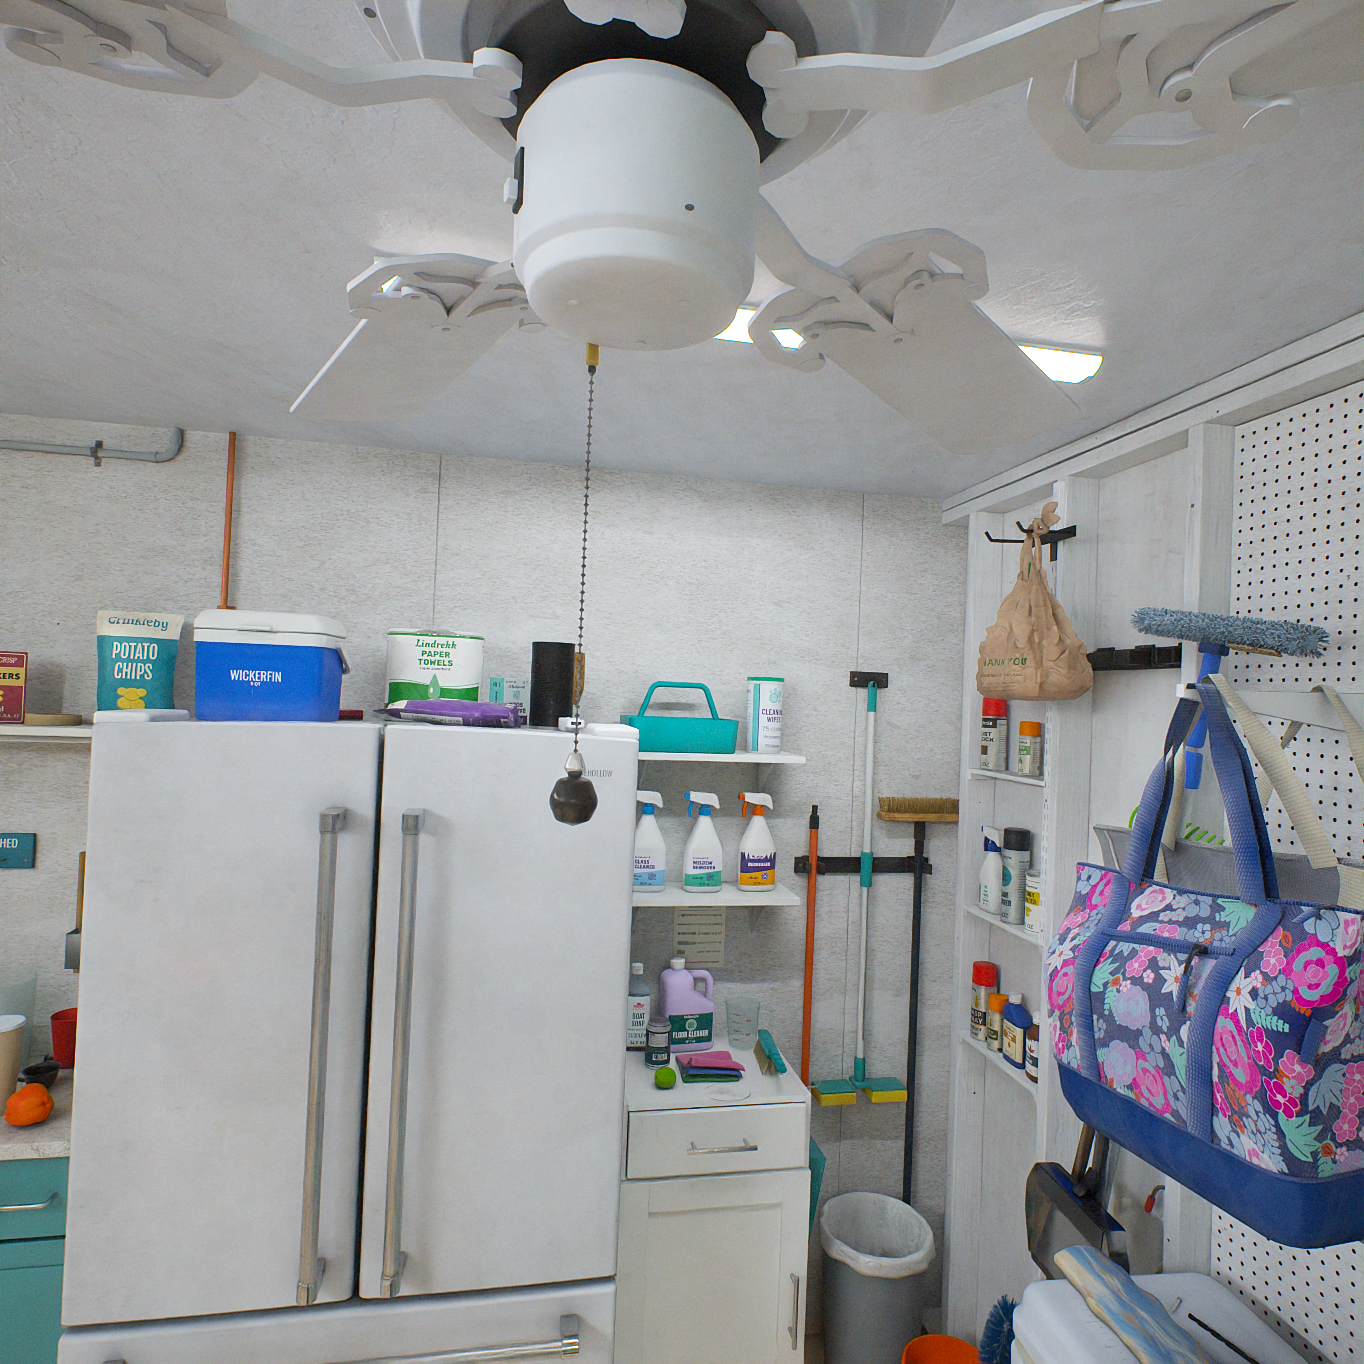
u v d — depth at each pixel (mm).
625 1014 1557
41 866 2112
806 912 2495
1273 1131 924
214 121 966
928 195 1051
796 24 378
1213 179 997
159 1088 1401
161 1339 1398
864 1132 2524
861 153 976
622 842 1556
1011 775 2172
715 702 2448
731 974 2450
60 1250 1733
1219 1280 1562
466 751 1501
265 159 1032
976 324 638
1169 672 1773
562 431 2068
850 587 2531
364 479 2268
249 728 1432
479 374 1713
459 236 1191
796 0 358
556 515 2365
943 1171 2571
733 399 1798
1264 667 1524
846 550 2530
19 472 2110
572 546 2373
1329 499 1414
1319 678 1418
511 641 2338
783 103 388
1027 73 354
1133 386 1638
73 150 1030
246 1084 1426
